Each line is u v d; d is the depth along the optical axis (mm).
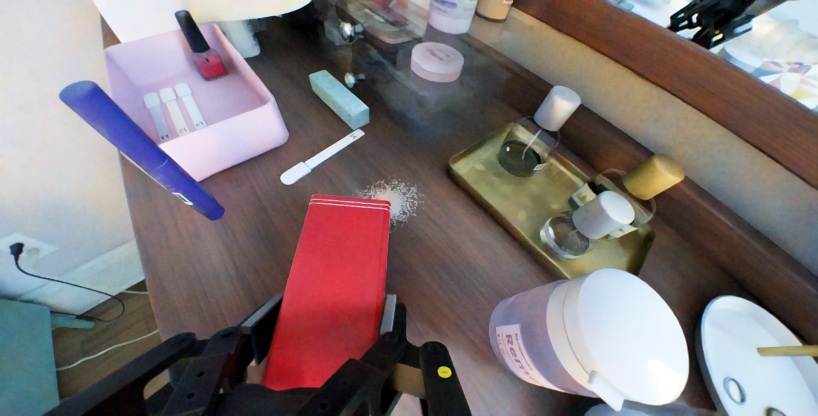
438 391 73
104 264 704
